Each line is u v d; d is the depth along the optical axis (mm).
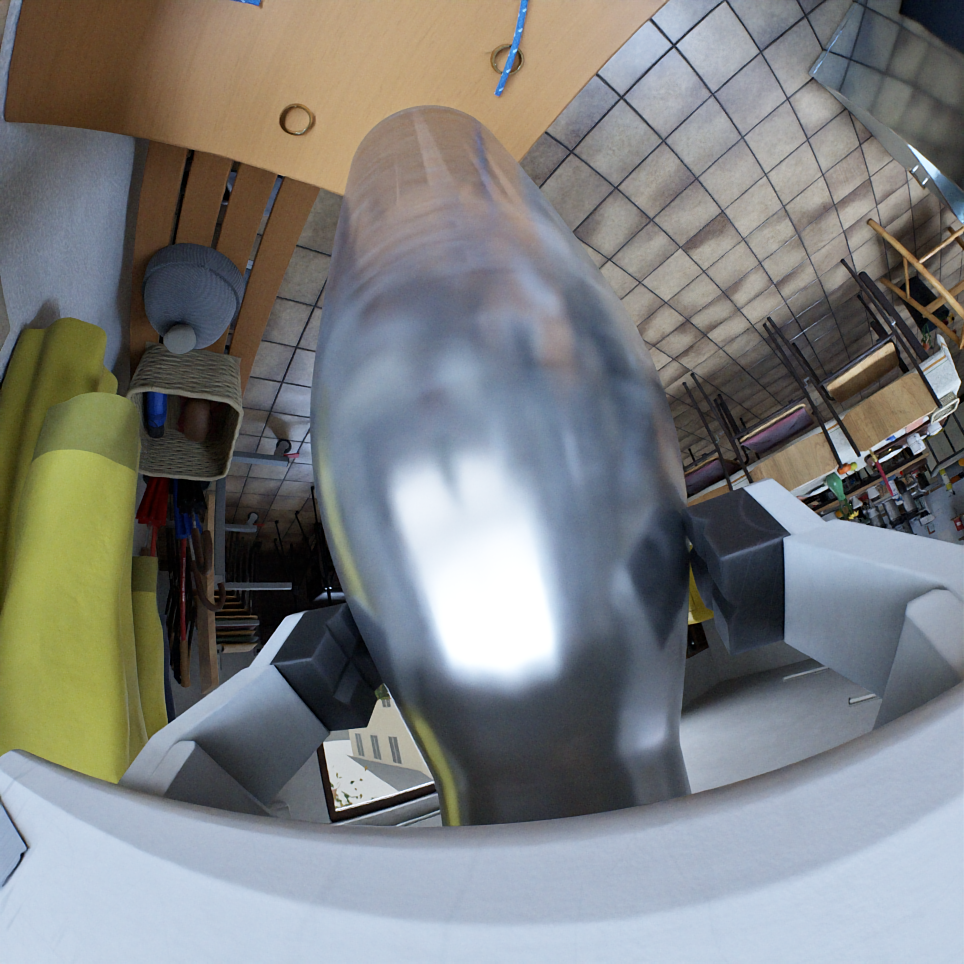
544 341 59
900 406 1248
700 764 3244
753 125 877
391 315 66
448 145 109
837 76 606
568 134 912
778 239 1307
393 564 56
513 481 52
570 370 58
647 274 1430
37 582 204
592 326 64
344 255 93
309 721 65
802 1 478
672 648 54
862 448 1392
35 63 99
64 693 191
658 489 58
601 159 990
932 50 309
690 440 2961
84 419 256
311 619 72
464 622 51
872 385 2735
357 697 67
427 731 54
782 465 1711
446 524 53
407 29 174
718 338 1865
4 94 103
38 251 259
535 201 94
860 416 1409
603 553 51
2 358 243
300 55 174
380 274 74
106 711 206
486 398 56
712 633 6993
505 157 118
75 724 186
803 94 752
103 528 257
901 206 1102
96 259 443
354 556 62
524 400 55
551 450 54
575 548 51
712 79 756
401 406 59
